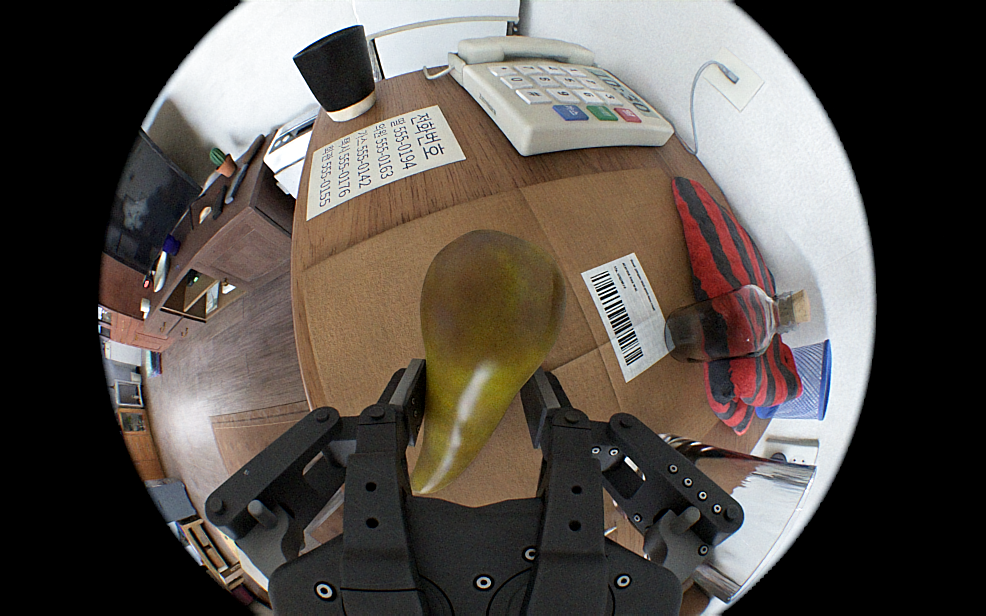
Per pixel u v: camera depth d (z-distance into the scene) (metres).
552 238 0.141
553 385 0.093
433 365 0.083
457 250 0.076
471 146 0.164
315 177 0.154
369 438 0.053
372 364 0.120
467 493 0.104
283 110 0.466
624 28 0.143
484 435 0.086
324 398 0.116
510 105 0.136
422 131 0.167
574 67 0.169
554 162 0.163
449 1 0.207
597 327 0.129
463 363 0.072
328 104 0.142
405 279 0.132
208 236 0.379
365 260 0.134
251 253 0.579
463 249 0.074
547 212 0.146
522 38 0.149
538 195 0.149
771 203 0.111
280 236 0.604
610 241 0.143
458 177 0.155
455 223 0.141
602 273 0.137
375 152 0.160
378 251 0.135
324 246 0.140
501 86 0.143
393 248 0.136
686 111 0.168
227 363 0.738
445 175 0.155
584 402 0.119
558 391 0.088
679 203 0.146
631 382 0.122
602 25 0.170
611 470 0.059
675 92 0.163
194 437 0.541
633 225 0.148
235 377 0.728
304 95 0.467
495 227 0.141
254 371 0.750
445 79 0.197
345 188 0.151
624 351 0.126
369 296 0.128
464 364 0.072
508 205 0.146
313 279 0.130
